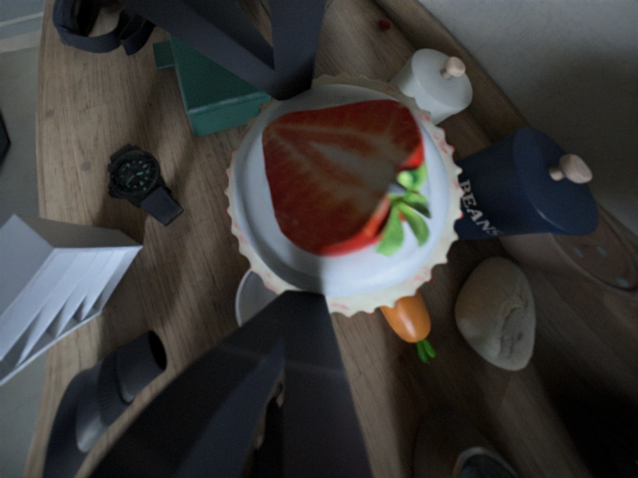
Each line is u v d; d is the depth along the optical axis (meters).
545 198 0.169
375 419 0.166
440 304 0.222
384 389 0.177
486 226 0.212
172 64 0.262
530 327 0.185
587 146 0.257
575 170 0.162
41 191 0.222
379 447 0.160
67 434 0.123
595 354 0.217
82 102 0.286
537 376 0.199
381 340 0.199
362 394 0.174
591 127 0.250
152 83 0.319
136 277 0.201
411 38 0.458
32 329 0.109
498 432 0.176
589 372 0.209
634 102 0.218
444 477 0.146
